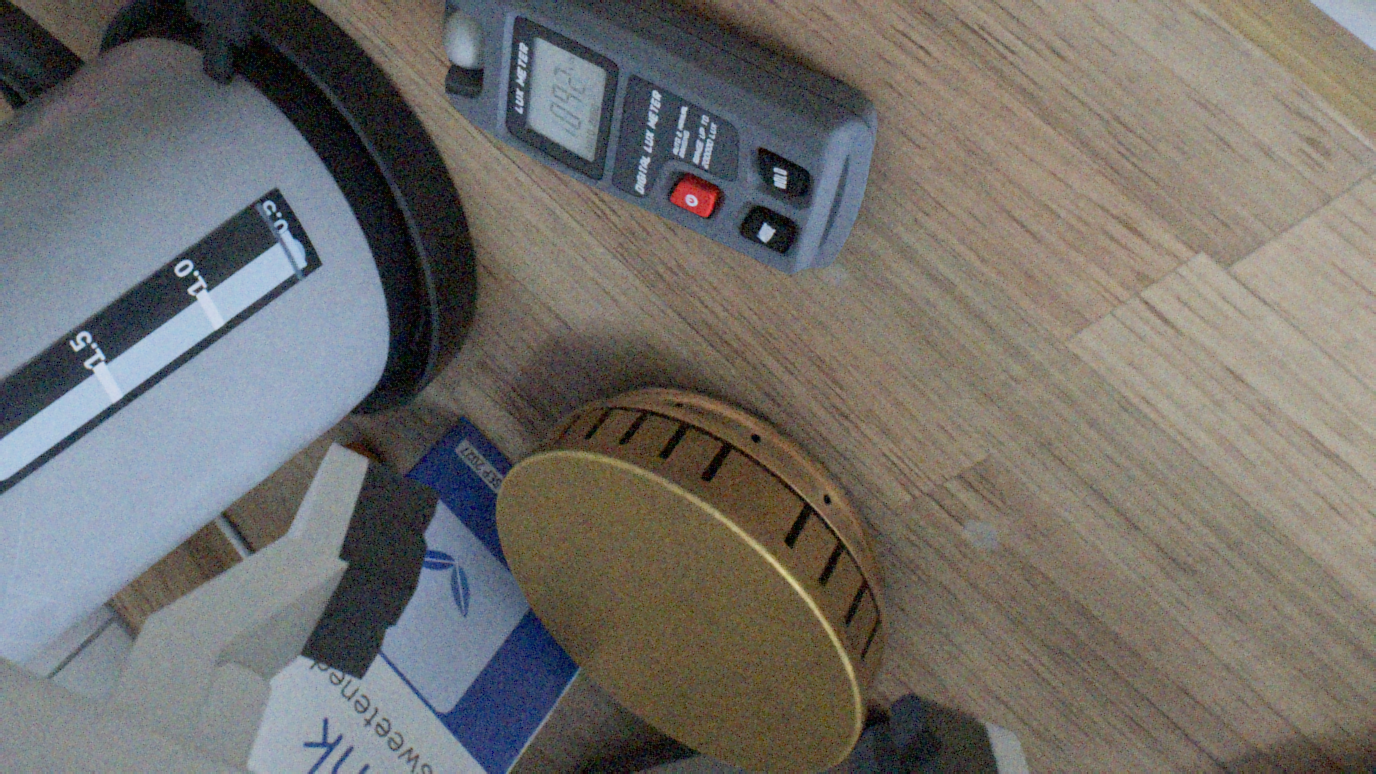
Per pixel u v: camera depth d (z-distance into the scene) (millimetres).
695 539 285
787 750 298
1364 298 197
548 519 324
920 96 240
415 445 442
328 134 345
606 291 331
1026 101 225
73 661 593
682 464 290
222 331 306
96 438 282
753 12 259
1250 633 240
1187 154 209
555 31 267
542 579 341
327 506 122
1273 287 208
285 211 325
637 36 257
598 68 265
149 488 294
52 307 285
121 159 317
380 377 371
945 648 303
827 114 238
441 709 337
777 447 307
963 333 258
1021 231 238
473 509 384
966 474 274
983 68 229
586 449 302
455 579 365
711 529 279
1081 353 240
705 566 287
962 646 299
